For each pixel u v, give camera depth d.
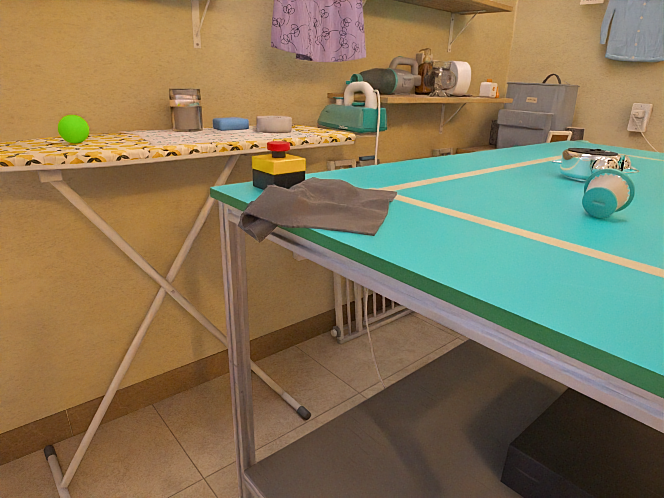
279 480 0.970
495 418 1.173
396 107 1.872
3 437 1.222
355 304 1.932
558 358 0.375
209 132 1.189
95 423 1.165
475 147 2.256
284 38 1.204
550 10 2.104
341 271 0.573
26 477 1.206
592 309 0.398
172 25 1.210
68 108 1.108
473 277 0.457
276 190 0.647
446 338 1.969
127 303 1.360
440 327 2.056
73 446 1.321
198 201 1.416
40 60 1.039
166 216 1.362
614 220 0.675
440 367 1.380
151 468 1.260
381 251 0.518
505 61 2.295
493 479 0.987
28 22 1.002
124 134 1.114
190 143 0.988
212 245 1.496
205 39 1.280
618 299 0.419
